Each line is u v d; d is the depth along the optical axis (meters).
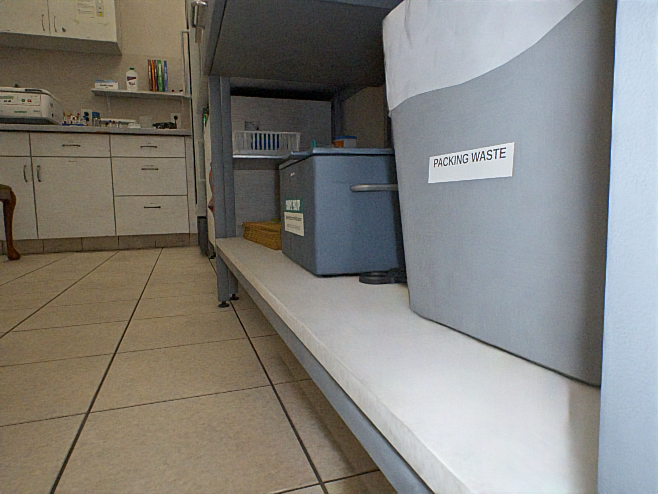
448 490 0.174
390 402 0.232
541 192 0.255
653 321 0.094
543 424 0.206
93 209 3.186
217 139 1.355
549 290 0.259
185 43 3.850
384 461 0.244
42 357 0.969
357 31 0.996
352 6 0.869
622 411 0.102
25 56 3.483
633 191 0.097
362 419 0.273
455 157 0.323
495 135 0.284
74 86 3.608
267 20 0.926
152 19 3.751
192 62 2.604
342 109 2.193
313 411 0.693
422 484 0.204
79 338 1.104
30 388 0.803
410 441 0.203
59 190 3.107
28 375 0.866
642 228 0.095
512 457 0.180
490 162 0.289
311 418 0.671
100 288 1.776
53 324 1.241
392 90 0.390
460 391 0.243
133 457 0.576
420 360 0.292
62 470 0.554
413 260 0.395
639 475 0.099
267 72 1.293
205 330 1.152
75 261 2.680
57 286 1.840
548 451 0.184
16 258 2.804
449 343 0.325
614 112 0.101
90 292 1.696
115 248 3.351
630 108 0.097
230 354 0.964
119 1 3.660
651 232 0.094
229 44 1.061
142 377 0.845
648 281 0.095
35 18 3.213
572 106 0.230
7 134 2.981
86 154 3.142
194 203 3.408
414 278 0.397
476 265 0.316
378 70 1.295
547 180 0.250
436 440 0.194
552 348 0.262
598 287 0.232
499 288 0.297
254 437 0.620
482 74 0.288
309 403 0.721
